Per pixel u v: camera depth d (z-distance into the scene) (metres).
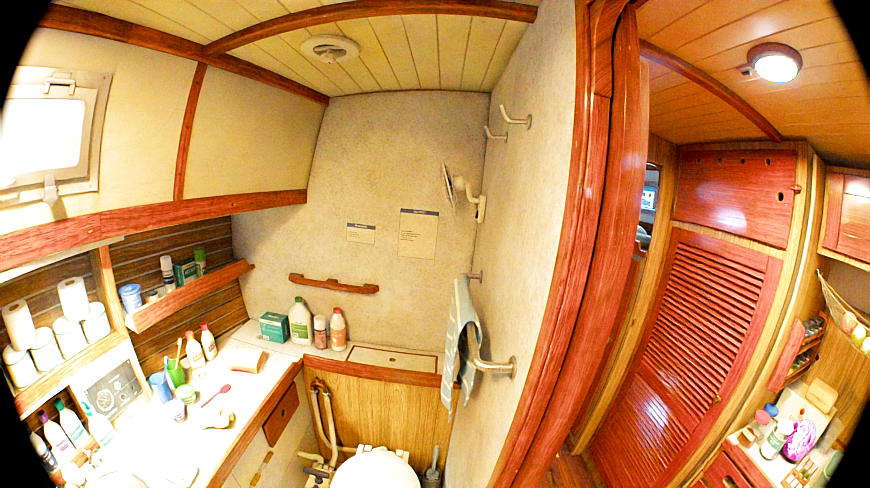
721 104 0.495
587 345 0.275
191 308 0.872
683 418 0.720
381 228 1.097
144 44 0.260
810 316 0.392
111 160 0.294
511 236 0.547
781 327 0.408
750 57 0.247
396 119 1.011
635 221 0.333
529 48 0.468
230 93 0.561
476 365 0.422
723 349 0.635
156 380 0.546
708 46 0.311
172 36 0.316
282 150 0.859
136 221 0.387
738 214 0.643
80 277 0.358
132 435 0.355
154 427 0.432
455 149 1.032
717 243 0.747
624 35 0.206
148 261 0.678
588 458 1.293
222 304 1.054
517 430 0.335
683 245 0.951
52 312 0.253
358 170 1.052
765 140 0.504
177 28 0.305
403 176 1.056
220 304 1.044
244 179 0.728
